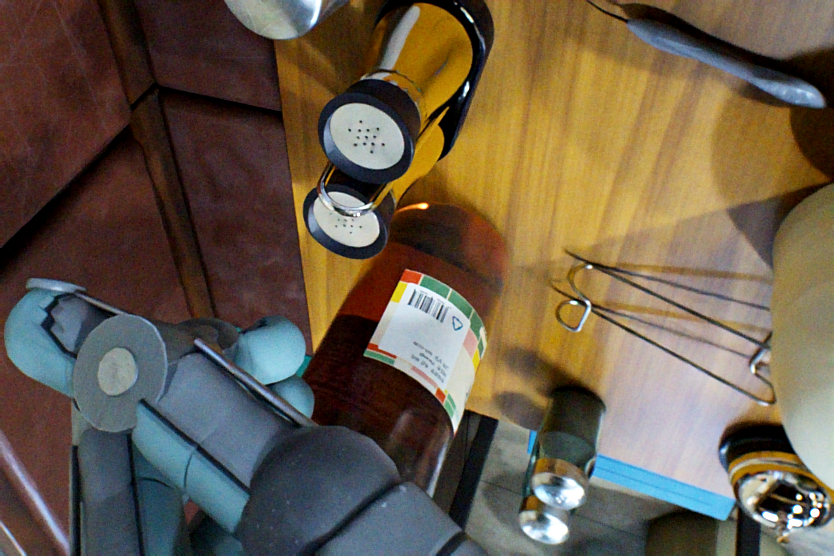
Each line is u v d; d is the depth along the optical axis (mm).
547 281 544
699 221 460
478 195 520
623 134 444
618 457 638
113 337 135
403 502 111
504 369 627
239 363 186
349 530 106
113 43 919
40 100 778
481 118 479
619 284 518
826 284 366
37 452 898
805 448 361
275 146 974
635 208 473
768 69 380
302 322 1202
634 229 484
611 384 585
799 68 380
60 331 143
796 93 376
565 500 555
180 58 945
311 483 111
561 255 523
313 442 117
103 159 925
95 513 134
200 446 122
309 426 124
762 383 521
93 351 135
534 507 594
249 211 1081
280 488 112
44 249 834
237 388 132
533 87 449
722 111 411
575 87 438
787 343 372
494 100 466
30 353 143
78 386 134
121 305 990
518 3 420
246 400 129
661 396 570
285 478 112
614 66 420
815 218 405
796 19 366
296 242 1081
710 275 482
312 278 657
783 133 404
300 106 536
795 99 378
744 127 411
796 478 520
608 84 428
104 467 143
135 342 132
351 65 495
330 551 105
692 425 576
